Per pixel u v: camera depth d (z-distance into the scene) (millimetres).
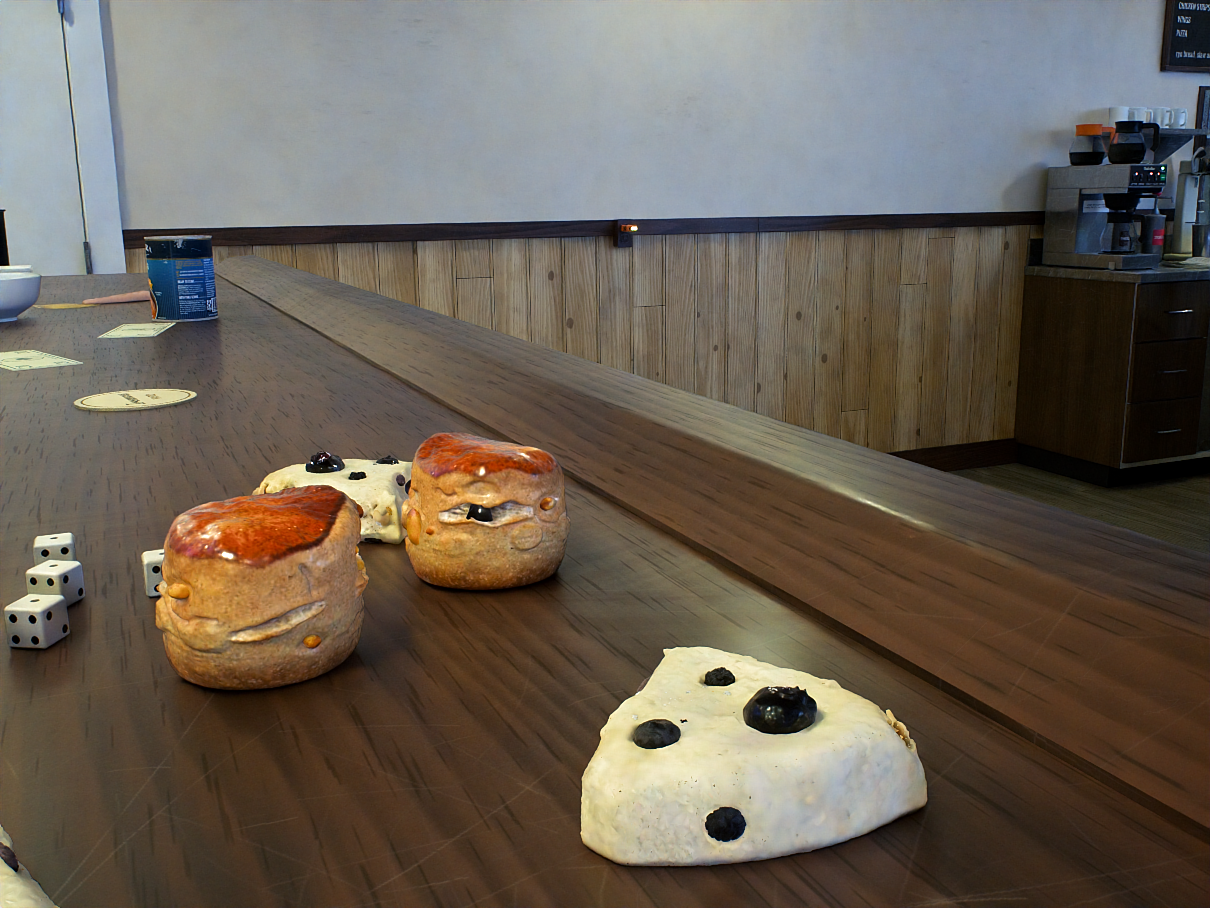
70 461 722
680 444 625
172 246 1550
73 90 3544
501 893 267
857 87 4669
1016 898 262
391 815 301
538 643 417
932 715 355
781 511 512
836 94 4637
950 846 284
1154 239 5260
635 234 4389
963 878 270
